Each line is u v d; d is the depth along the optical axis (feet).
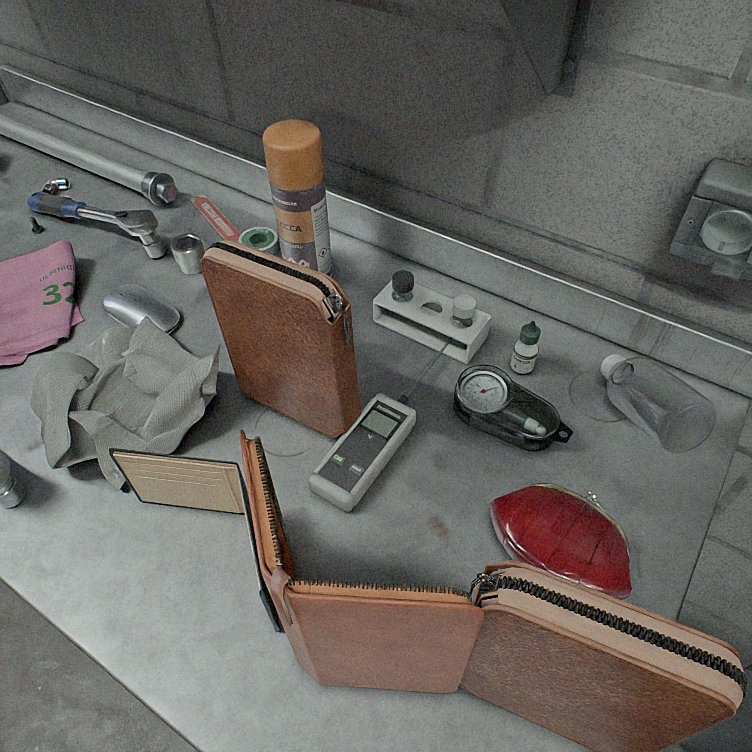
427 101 2.216
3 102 3.886
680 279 2.124
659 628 1.092
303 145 2.150
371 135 2.462
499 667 1.373
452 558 1.864
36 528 1.951
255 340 1.951
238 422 2.198
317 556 1.875
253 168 2.924
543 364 2.344
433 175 2.422
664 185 1.940
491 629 1.227
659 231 2.051
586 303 2.352
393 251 2.763
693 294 2.134
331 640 1.328
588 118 1.934
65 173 3.236
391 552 1.879
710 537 2.927
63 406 1.971
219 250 1.781
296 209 2.330
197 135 3.079
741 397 2.229
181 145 3.120
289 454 2.109
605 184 2.047
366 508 1.975
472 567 1.845
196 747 1.562
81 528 1.948
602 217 2.134
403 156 2.442
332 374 1.841
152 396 2.272
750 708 3.313
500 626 1.196
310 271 1.707
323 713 1.604
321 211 2.393
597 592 1.145
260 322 1.862
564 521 1.812
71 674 4.435
